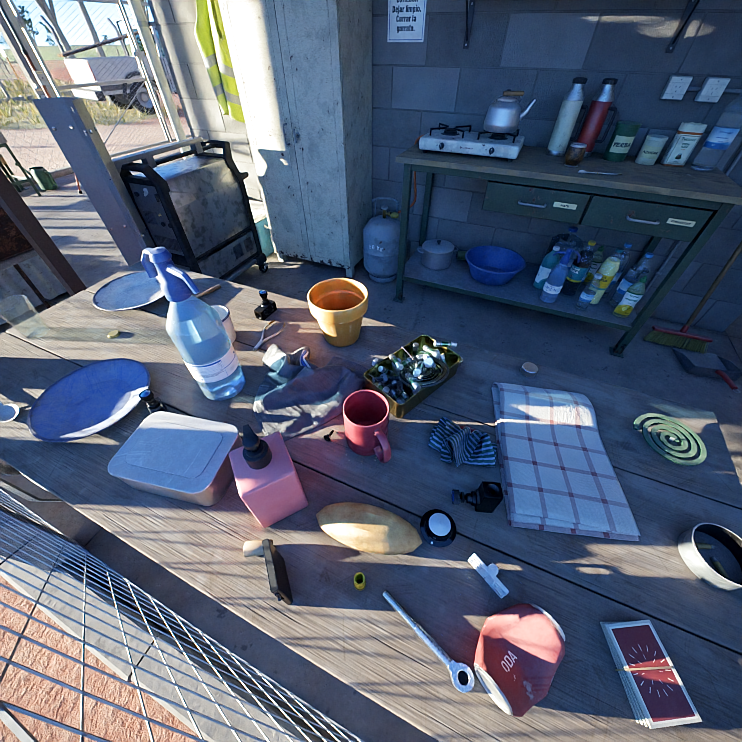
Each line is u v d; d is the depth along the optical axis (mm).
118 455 517
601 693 371
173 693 839
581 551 478
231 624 1003
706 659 390
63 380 694
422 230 2328
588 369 1785
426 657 395
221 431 549
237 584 450
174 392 698
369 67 1827
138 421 645
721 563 461
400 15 1653
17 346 806
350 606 432
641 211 1388
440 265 2131
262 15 1571
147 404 626
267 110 1871
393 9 1648
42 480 556
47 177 3969
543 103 1660
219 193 1967
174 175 1731
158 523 507
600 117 1503
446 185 2114
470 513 518
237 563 468
